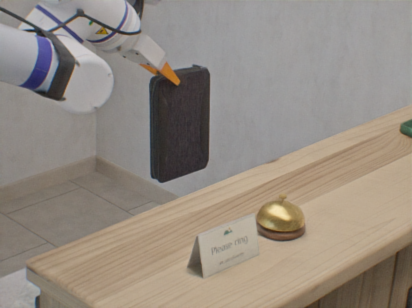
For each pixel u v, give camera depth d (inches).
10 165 150.99
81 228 146.02
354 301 64.29
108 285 53.38
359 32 118.05
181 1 139.15
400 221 63.41
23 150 151.99
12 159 150.89
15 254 137.42
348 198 66.12
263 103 133.06
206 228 60.49
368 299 66.02
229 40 134.39
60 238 142.68
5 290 76.46
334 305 62.24
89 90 56.48
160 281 54.16
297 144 130.62
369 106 120.09
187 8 138.66
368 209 64.74
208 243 54.77
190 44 140.32
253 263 56.81
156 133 71.32
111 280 53.89
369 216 63.76
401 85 115.78
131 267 55.37
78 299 52.38
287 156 72.20
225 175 142.77
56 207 151.90
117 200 155.72
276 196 65.58
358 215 63.78
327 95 124.45
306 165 70.89
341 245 59.70
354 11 117.72
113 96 156.86
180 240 58.79
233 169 141.16
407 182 69.35
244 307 52.28
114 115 158.08
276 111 131.72
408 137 77.66
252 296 53.38
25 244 140.29
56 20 60.24
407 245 63.17
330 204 65.03
